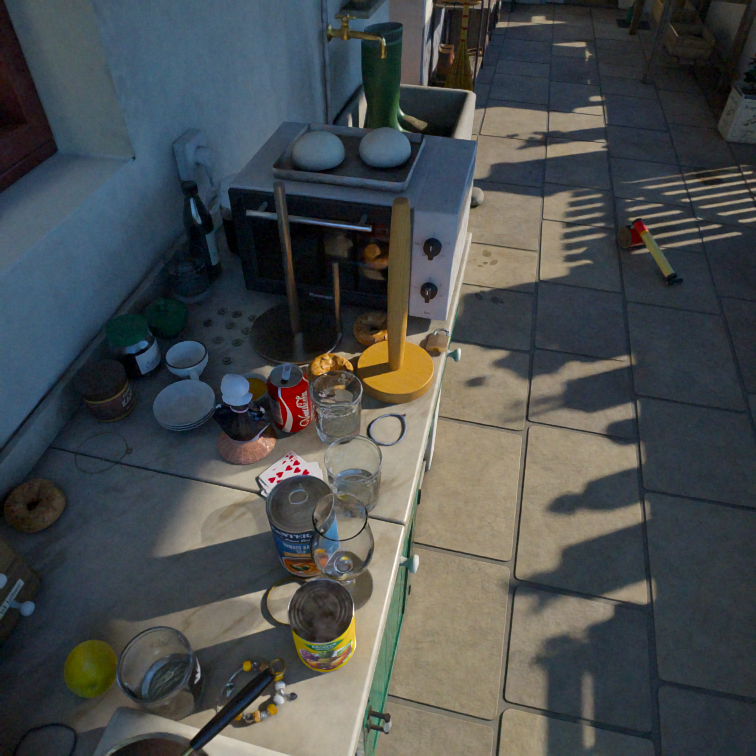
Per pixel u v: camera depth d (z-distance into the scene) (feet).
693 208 10.540
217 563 2.655
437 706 4.833
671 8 13.713
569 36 17.894
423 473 6.308
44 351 3.080
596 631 5.259
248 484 2.955
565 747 4.601
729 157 12.044
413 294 3.650
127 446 3.118
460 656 5.117
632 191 10.933
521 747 4.606
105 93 3.294
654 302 8.594
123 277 3.657
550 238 9.772
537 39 17.615
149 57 3.496
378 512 2.844
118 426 3.214
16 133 3.281
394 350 3.281
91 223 3.273
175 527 2.782
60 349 3.200
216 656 2.368
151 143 3.690
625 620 5.326
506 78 15.134
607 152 12.129
